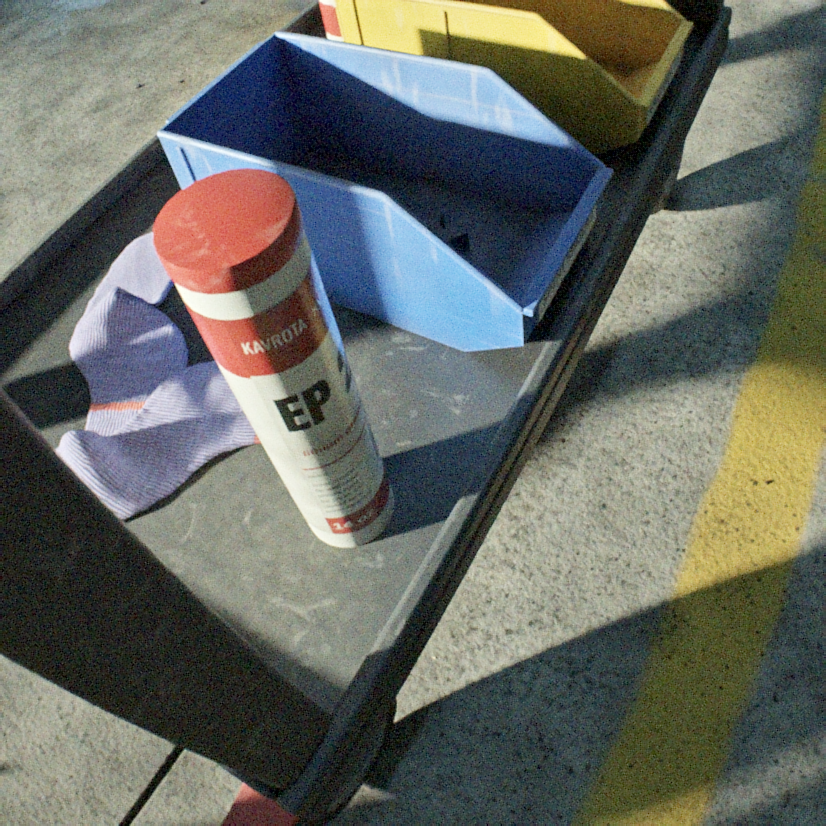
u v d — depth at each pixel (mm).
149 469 470
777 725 475
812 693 485
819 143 901
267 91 603
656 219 848
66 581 156
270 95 608
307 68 601
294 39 583
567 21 701
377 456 394
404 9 615
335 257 509
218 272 254
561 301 526
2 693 559
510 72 606
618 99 570
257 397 310
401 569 409
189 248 262
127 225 652
